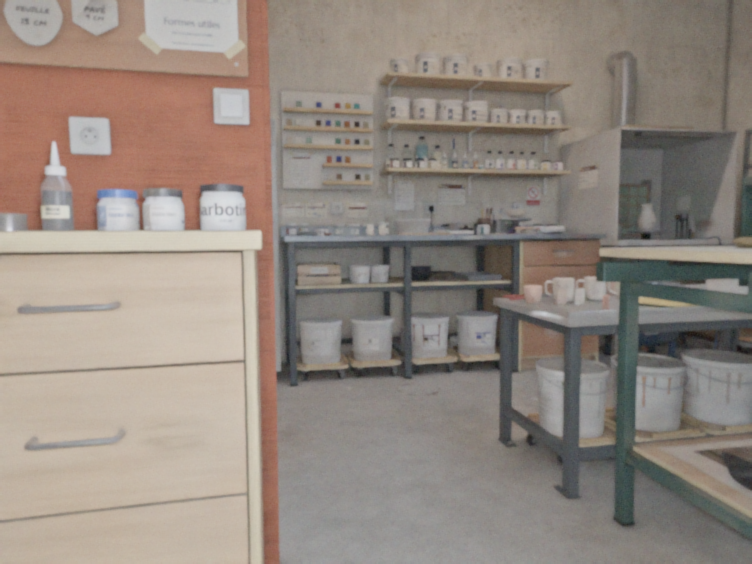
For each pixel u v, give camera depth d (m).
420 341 3.407
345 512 1.709
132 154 1.222
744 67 4.161
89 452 0.811
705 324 1.853
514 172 3.749
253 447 0.881
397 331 3.912
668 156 4.184
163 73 1.223
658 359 2.250
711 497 1.325
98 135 1.203
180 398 0.832
